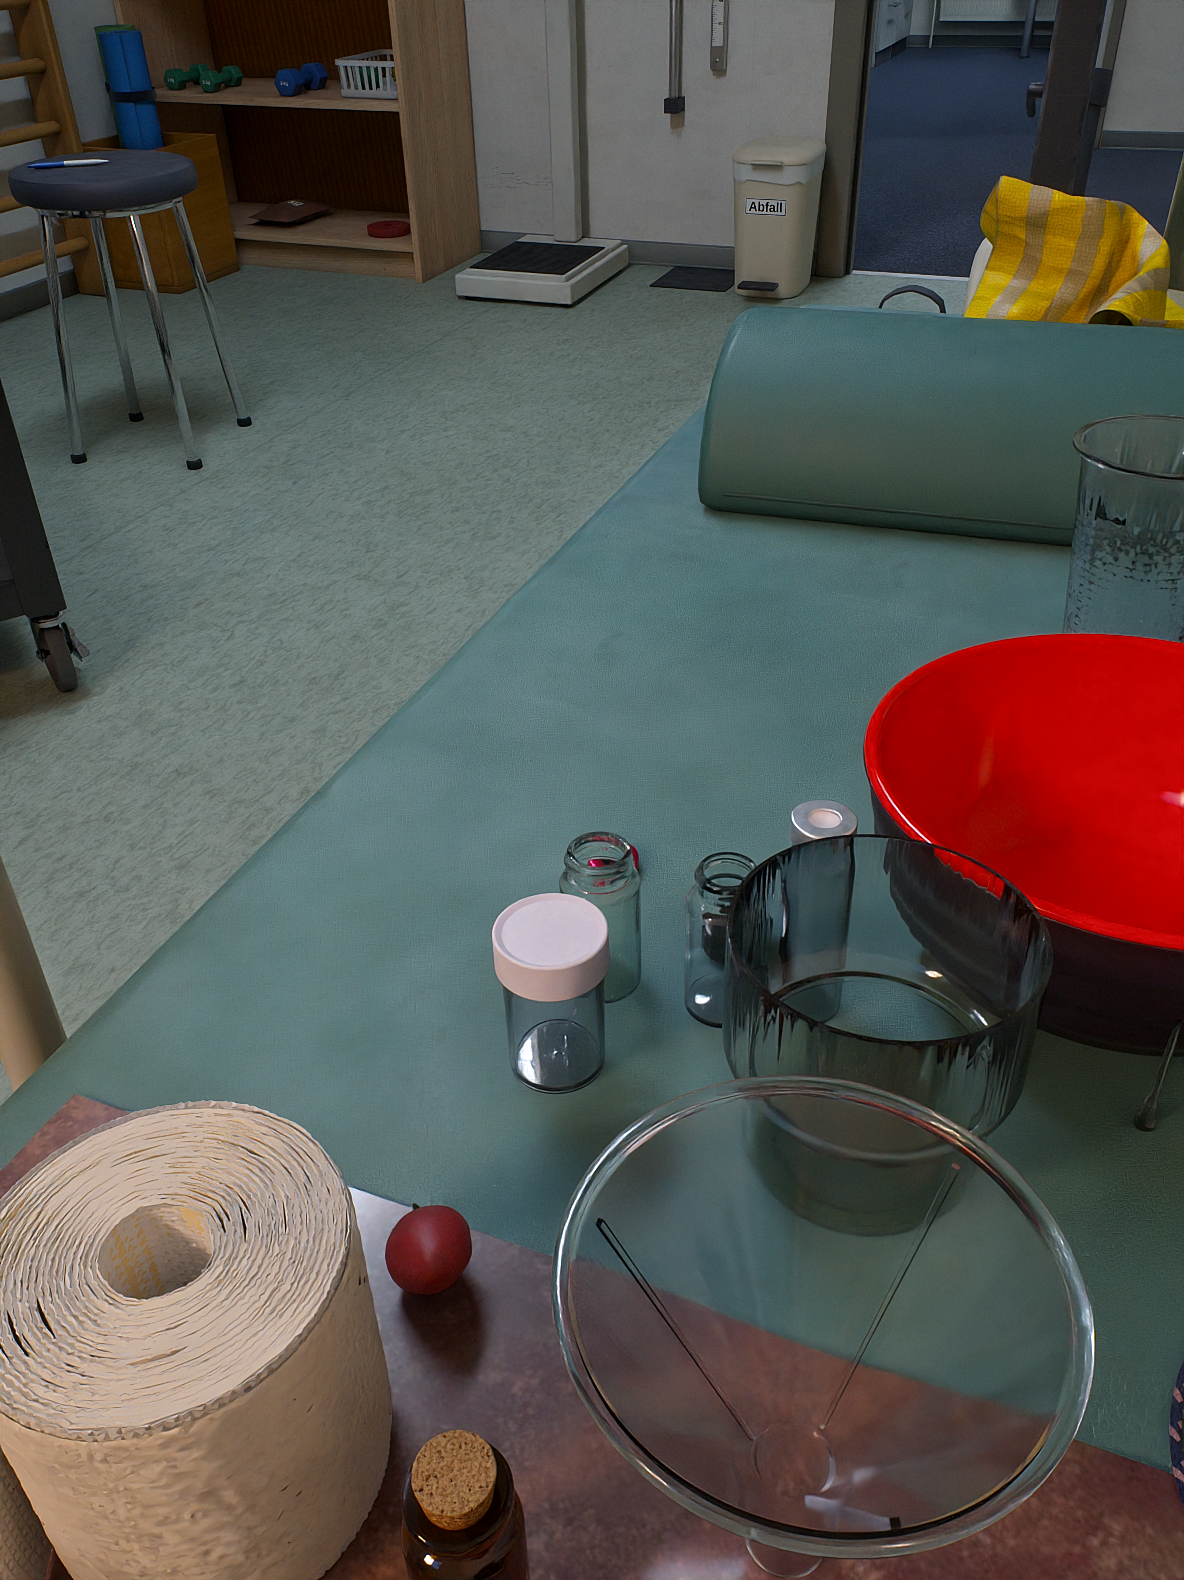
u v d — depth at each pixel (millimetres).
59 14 3487
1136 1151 395
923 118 5834
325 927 489
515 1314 352
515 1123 410
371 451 2639
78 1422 244
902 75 6998
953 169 4867
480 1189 390
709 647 659
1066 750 512
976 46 7893
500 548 2242
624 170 3724
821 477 762
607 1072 426
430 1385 336
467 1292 358
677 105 3521
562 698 622
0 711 1835
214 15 3919
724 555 747
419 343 3244
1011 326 765
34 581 1730
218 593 2126
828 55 3375
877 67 7296
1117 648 493
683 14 3452
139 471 2577
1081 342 742
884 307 3397
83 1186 287
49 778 1694
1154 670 493
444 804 552
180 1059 436
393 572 2175
